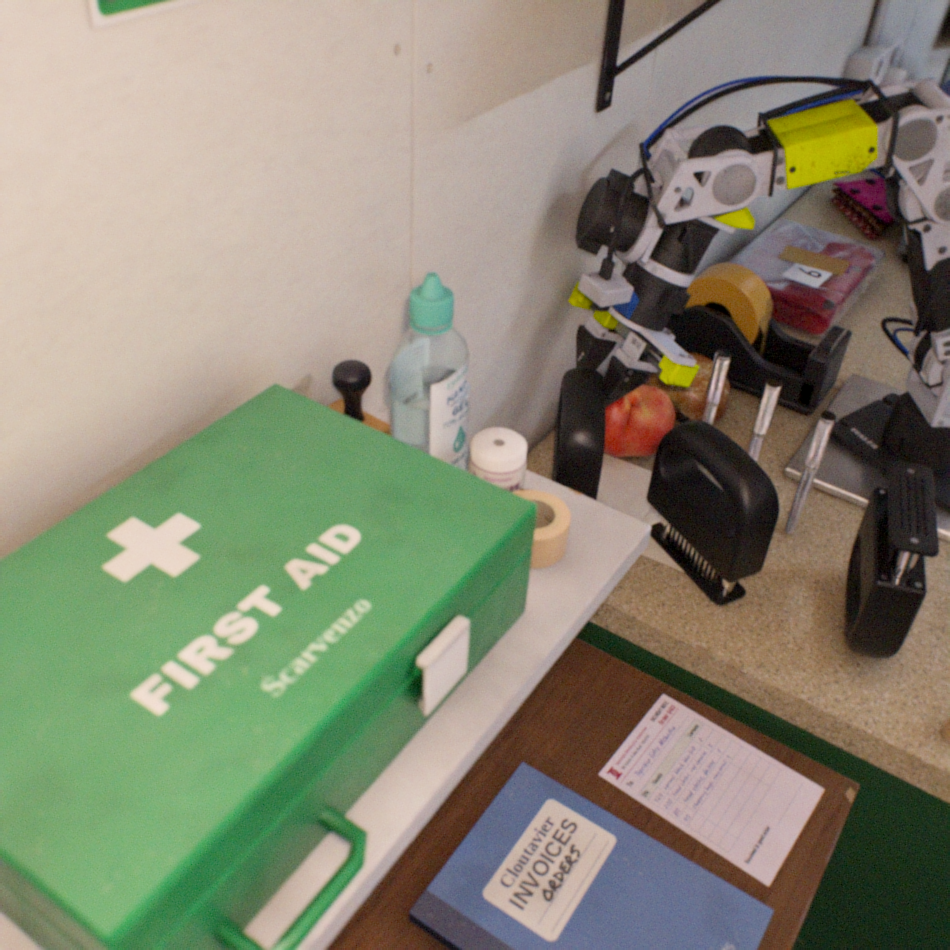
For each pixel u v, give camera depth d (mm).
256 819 398
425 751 506
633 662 930
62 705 415
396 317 756
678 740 819
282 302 635
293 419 577
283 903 441
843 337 1147
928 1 1918
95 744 401
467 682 541
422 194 721
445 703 530
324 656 442
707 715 841
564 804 755
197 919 389
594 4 824
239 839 392
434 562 491
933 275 913
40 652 436
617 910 692
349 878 428
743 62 1180
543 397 1065
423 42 653
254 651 442
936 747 802
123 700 418
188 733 407
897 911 902
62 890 353
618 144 973
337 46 586
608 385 957
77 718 410
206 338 589
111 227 500
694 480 929
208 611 459
